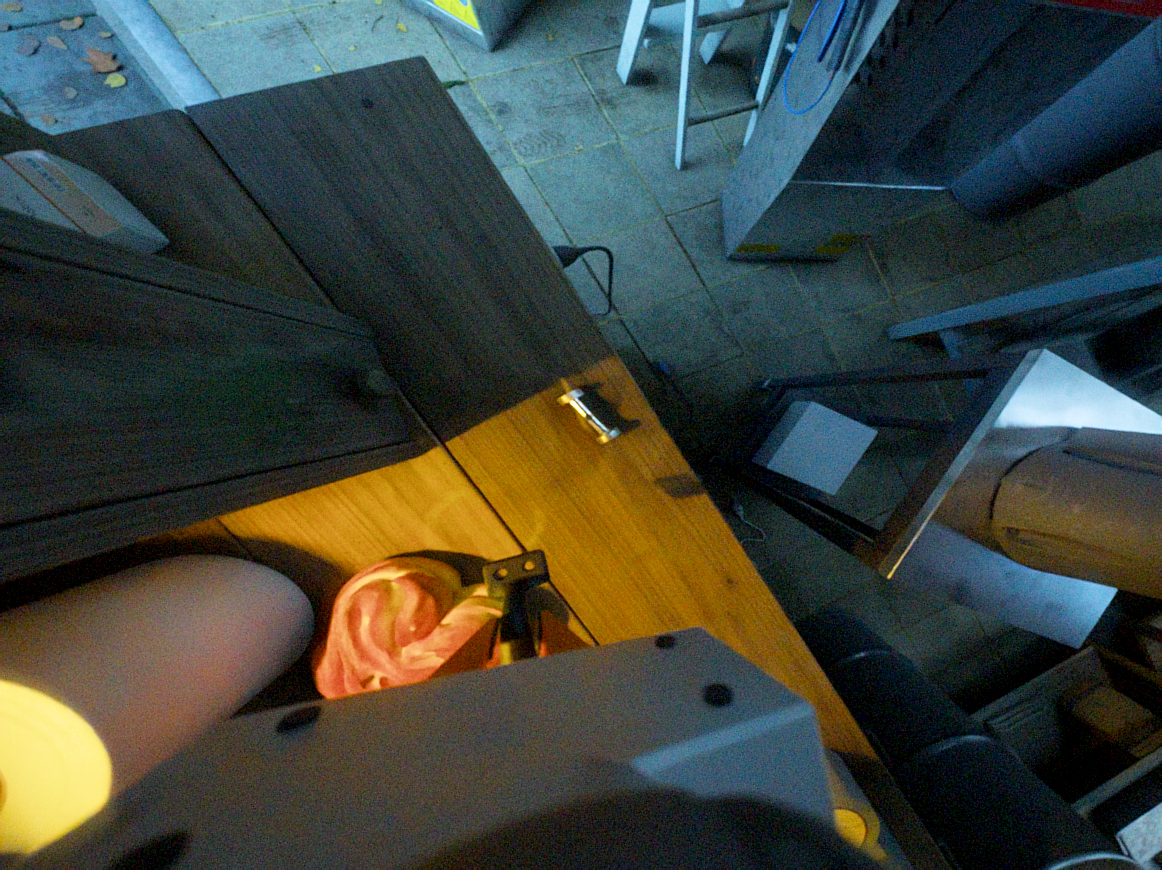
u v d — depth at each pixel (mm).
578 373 271
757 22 1129
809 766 57
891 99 712
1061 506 367
